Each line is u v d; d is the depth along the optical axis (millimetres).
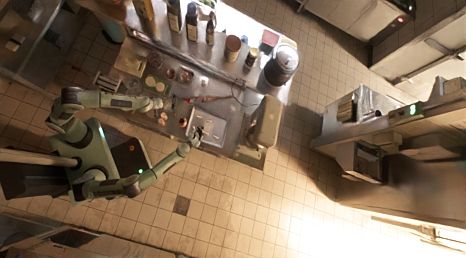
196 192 2435
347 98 2560
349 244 2843
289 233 2640
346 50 3668
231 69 1302
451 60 2944
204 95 1841
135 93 1678
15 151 859
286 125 2981
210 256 2326
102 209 2140
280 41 2182
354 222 2942
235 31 2050
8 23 1804
